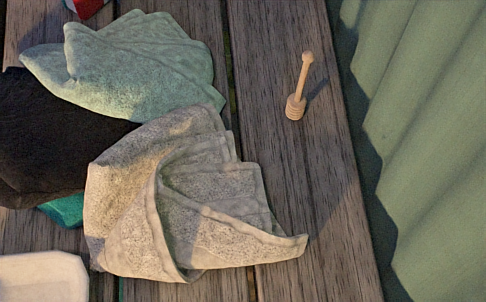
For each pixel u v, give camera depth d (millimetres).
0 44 700
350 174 627
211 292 569
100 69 580
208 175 591
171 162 576
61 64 604
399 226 613
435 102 459
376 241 682
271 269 580
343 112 660
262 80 675
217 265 559
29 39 687
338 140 644
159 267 543
